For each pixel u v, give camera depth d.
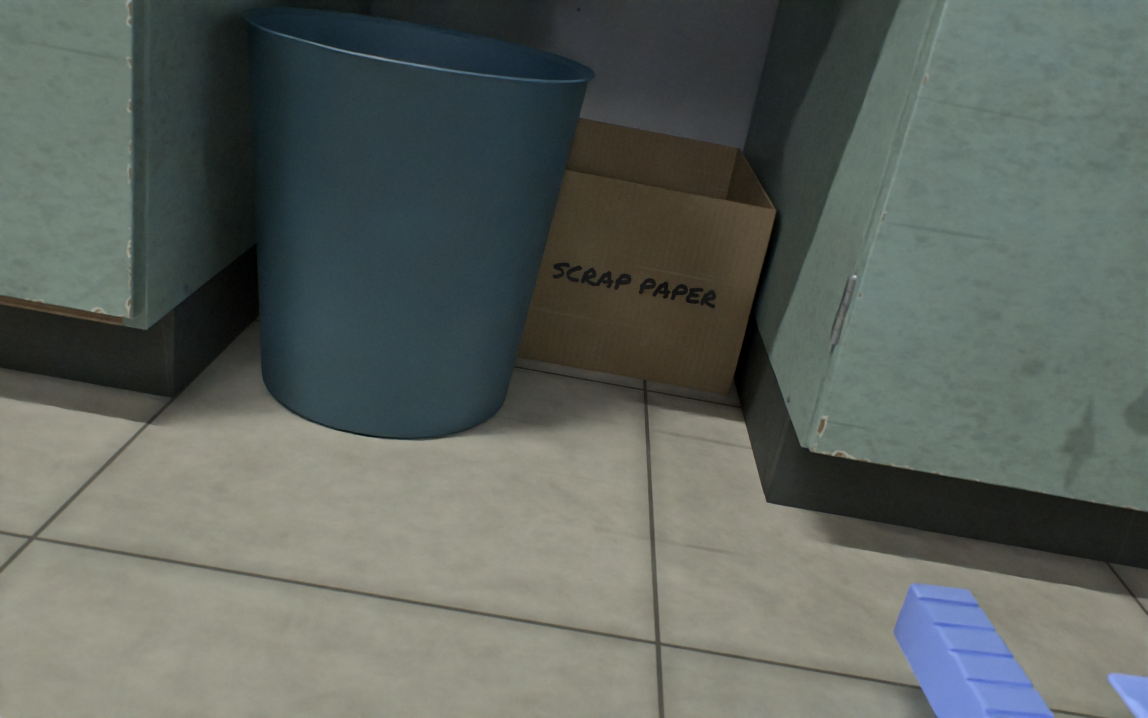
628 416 0.943
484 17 1.253
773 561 0.754
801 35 1.047
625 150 1.261
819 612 0.703
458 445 0.830
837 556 0.778
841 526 0.823
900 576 0.767
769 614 0.690
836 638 0.678
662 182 1.275
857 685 0.636
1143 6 0.614
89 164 0.672
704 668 0.624
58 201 0.682
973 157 0.653
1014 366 0.708
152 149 0.692
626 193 0.955
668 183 1.275
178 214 0.757
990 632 0.567
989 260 0.679
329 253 0.744
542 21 1.253
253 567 0.634
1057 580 0.806
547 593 0.665
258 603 0.603
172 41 0.693
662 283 0.989
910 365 0.710
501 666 0.591
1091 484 0.743
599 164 1.268
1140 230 0.668
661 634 0.647
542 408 0.925
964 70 0.632
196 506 0.683
